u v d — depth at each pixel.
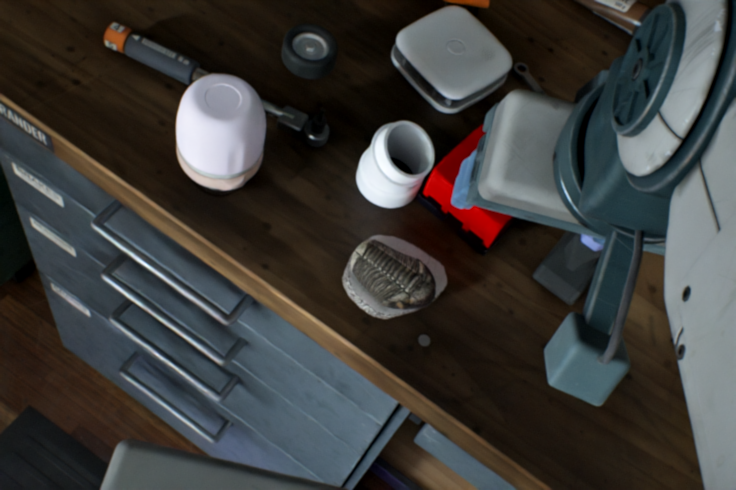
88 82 0.868
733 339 0.190
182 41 0.918
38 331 1.647
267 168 0.861
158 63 0.873
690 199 0.229
